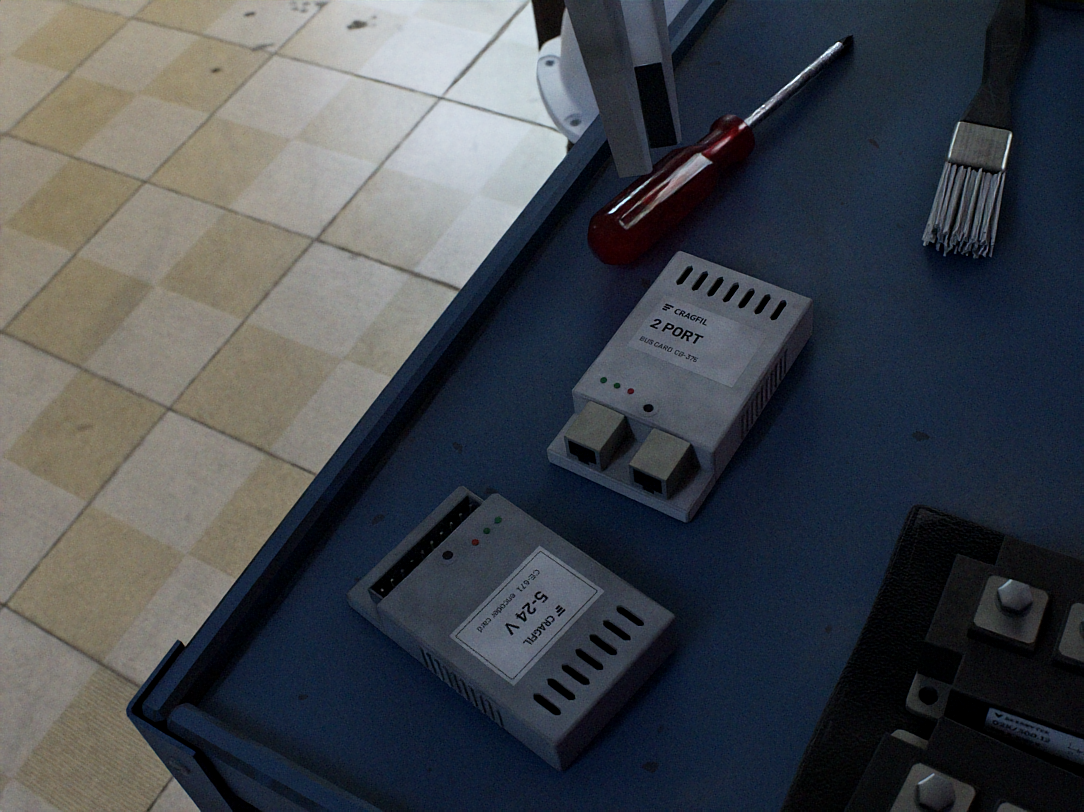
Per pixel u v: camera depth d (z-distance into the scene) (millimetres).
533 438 545
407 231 1780
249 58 2076
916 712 435
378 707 479
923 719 434
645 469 502
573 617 468
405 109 1941
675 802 442
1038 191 594
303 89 2005
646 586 496
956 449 514
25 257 1858
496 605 475
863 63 664
